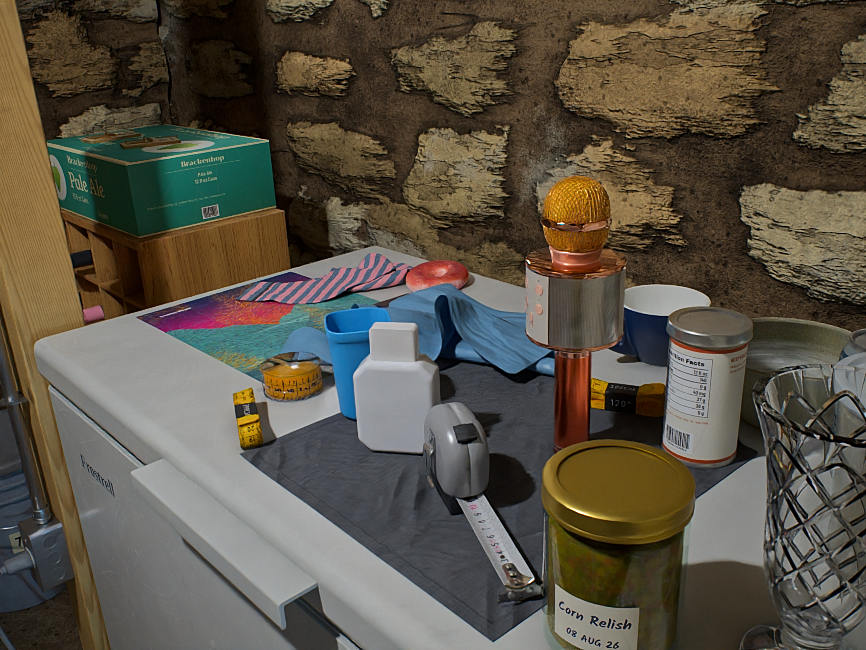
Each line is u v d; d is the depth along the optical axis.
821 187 0.983
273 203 1.519
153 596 0.982
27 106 1.025
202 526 0.686
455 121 1.426
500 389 0.864
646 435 0.761
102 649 1.290
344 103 1.648
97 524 1.087
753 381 0.724
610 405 0.805
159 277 1.368
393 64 1.480
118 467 0.939
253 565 0.635
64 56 1.956
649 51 1.084
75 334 1.070
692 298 0.923
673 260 1.177
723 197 1.092
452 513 0.655
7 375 1.123
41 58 1.931
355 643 0.622
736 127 1.033
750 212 1.048
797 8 0.955
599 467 0.499
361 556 0.614
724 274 1.117
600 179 1.216
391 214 1.625
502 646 0.523
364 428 0.743
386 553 0.615
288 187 1.899
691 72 1.047
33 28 1.910
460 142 1.413
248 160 1.461
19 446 1.162
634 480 0.484
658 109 1.097
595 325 0.652
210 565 0.798
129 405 0.870
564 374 0.697
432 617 0.550
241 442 0.761
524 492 0.682
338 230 1.754
